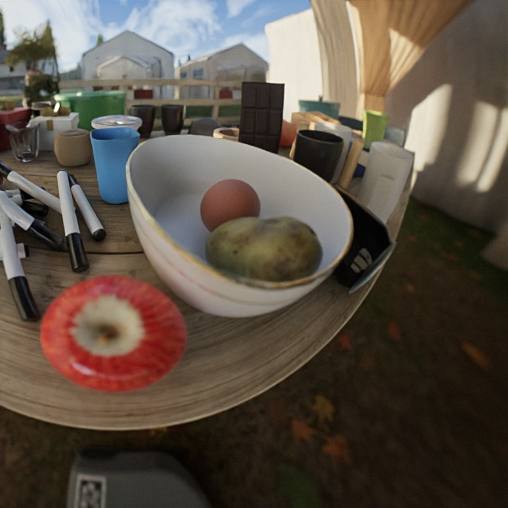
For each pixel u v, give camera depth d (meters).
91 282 0.069
